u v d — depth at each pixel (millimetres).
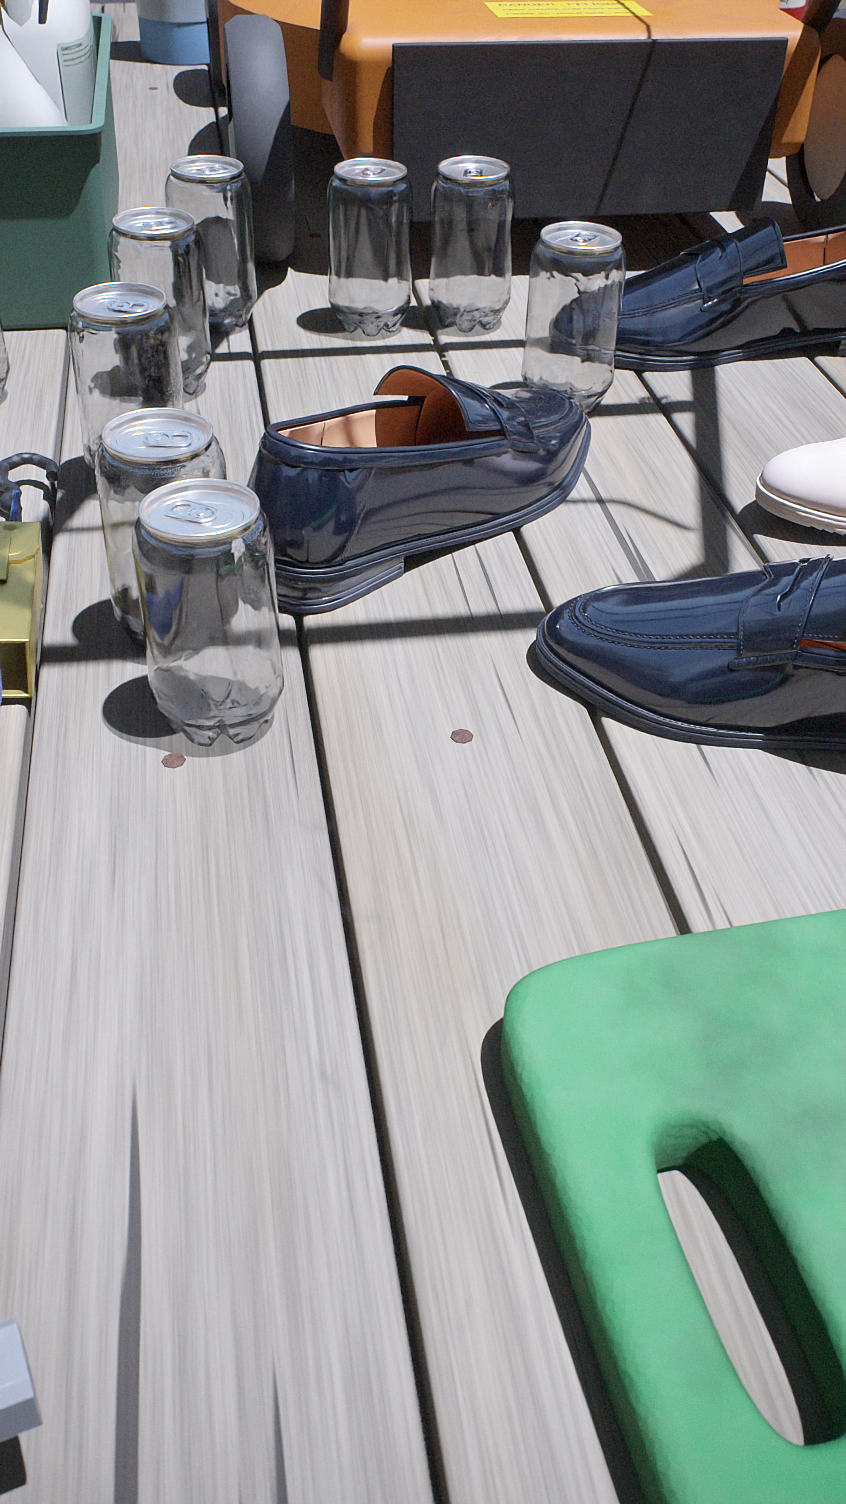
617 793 653
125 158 1440
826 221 1239
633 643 687
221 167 1031
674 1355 405
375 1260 462
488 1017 544
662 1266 427
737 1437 386
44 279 1052
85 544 823
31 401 976
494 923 585
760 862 617
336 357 1047
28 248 1035
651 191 1158
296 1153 494
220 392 994
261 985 555
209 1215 474
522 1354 437
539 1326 444
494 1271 459
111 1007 545
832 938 538
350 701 706
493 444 806
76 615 763
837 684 646
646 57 1091
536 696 712
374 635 753
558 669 712
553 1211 463
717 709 671
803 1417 423
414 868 610
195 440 680
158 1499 401
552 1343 440
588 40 1078
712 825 636
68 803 640
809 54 1119
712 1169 482
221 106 1609
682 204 1169
